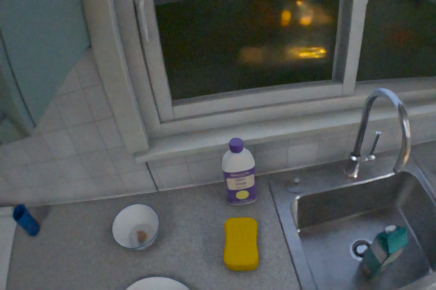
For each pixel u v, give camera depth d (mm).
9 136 272
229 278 664
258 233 765
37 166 682
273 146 856
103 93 611
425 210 855
